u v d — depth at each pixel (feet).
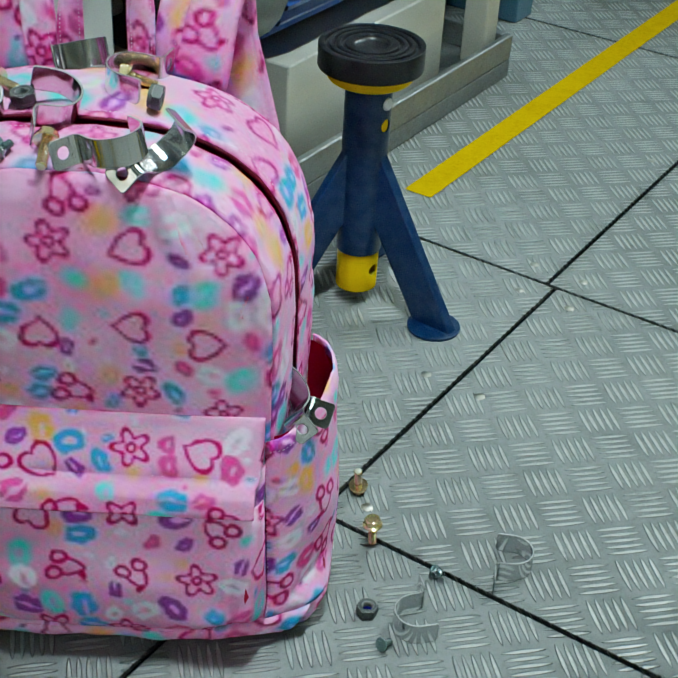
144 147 2.708
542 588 3.700
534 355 4.668
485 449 4.209
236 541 3.167
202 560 3.197
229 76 3.112
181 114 2.924
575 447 4.241
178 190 2.746
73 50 3.016
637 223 5.529
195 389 3.013
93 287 2.838
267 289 2.878
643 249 5.346
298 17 5.439
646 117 6.445
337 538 3.828
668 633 3.580
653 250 5.344
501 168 5.898
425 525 3.894
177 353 2.939
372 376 4.512
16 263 2.811
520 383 4.522
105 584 3.247
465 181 5.773
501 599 3.659
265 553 3.317
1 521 3.164
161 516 3.143
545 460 4.178
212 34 3.044
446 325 4.720
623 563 3.801
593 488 4.074
